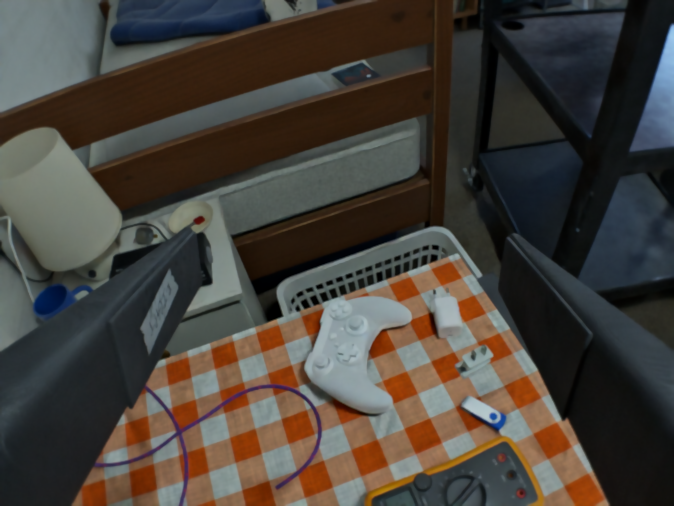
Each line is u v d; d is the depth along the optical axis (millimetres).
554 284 113
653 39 622
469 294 635
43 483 71
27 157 787
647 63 654
